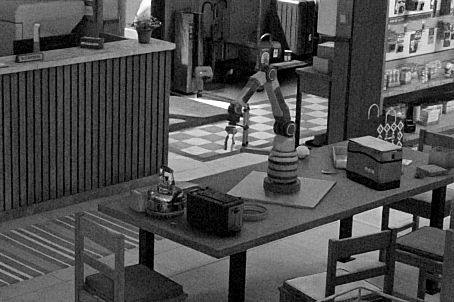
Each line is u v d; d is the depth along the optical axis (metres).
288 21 12.523
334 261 5.576
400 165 6.555
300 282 5.923
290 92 12.241
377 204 6.381
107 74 8.380
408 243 6.530
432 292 7.106
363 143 6.606
